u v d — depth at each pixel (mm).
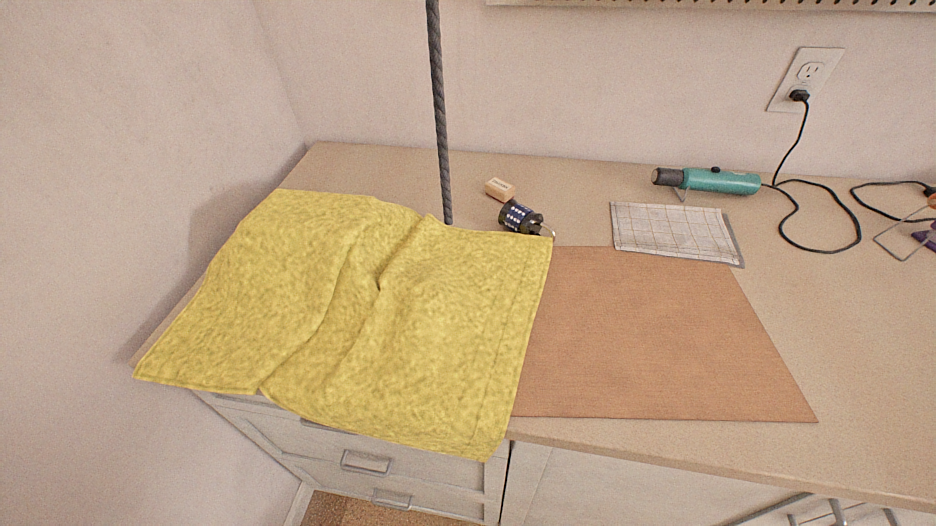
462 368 520
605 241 689
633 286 611
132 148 575
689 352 530
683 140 820
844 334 547
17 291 461
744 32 667
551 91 795
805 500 525
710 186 737
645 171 832
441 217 747
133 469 632
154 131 605
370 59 814
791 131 768
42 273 483
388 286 570
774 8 607
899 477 424
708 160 841
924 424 461
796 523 564
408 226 700
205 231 722
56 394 513
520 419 478
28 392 483
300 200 640
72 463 541
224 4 708
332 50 815
